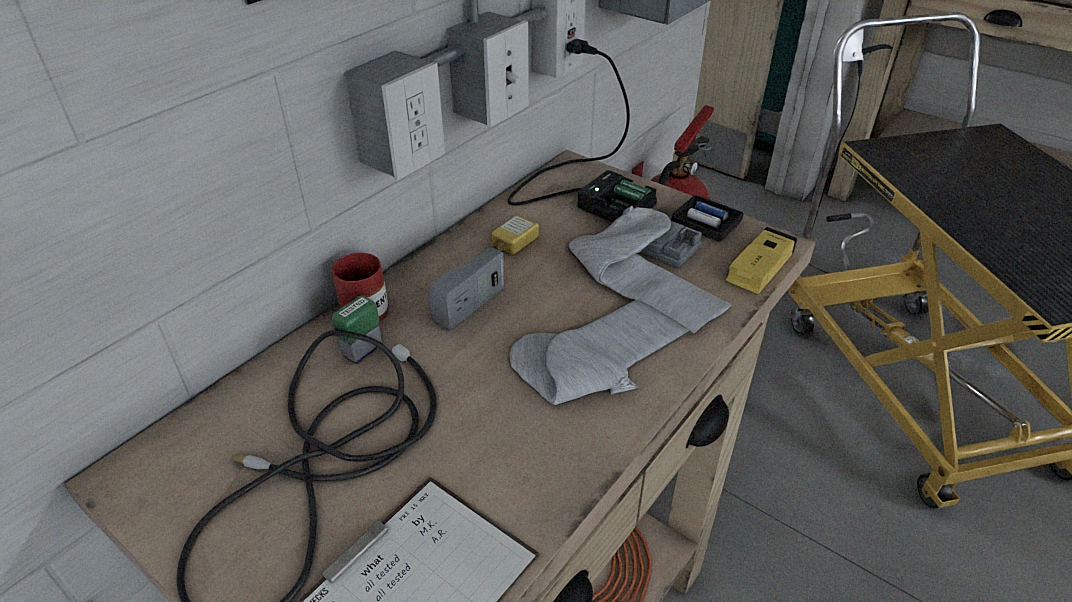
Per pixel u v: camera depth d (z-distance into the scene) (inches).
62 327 27.46
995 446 67.38
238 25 28.28
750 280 38.88
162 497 29.36
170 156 28.19
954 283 95.78
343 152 35.02
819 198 80.75
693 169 57.56
